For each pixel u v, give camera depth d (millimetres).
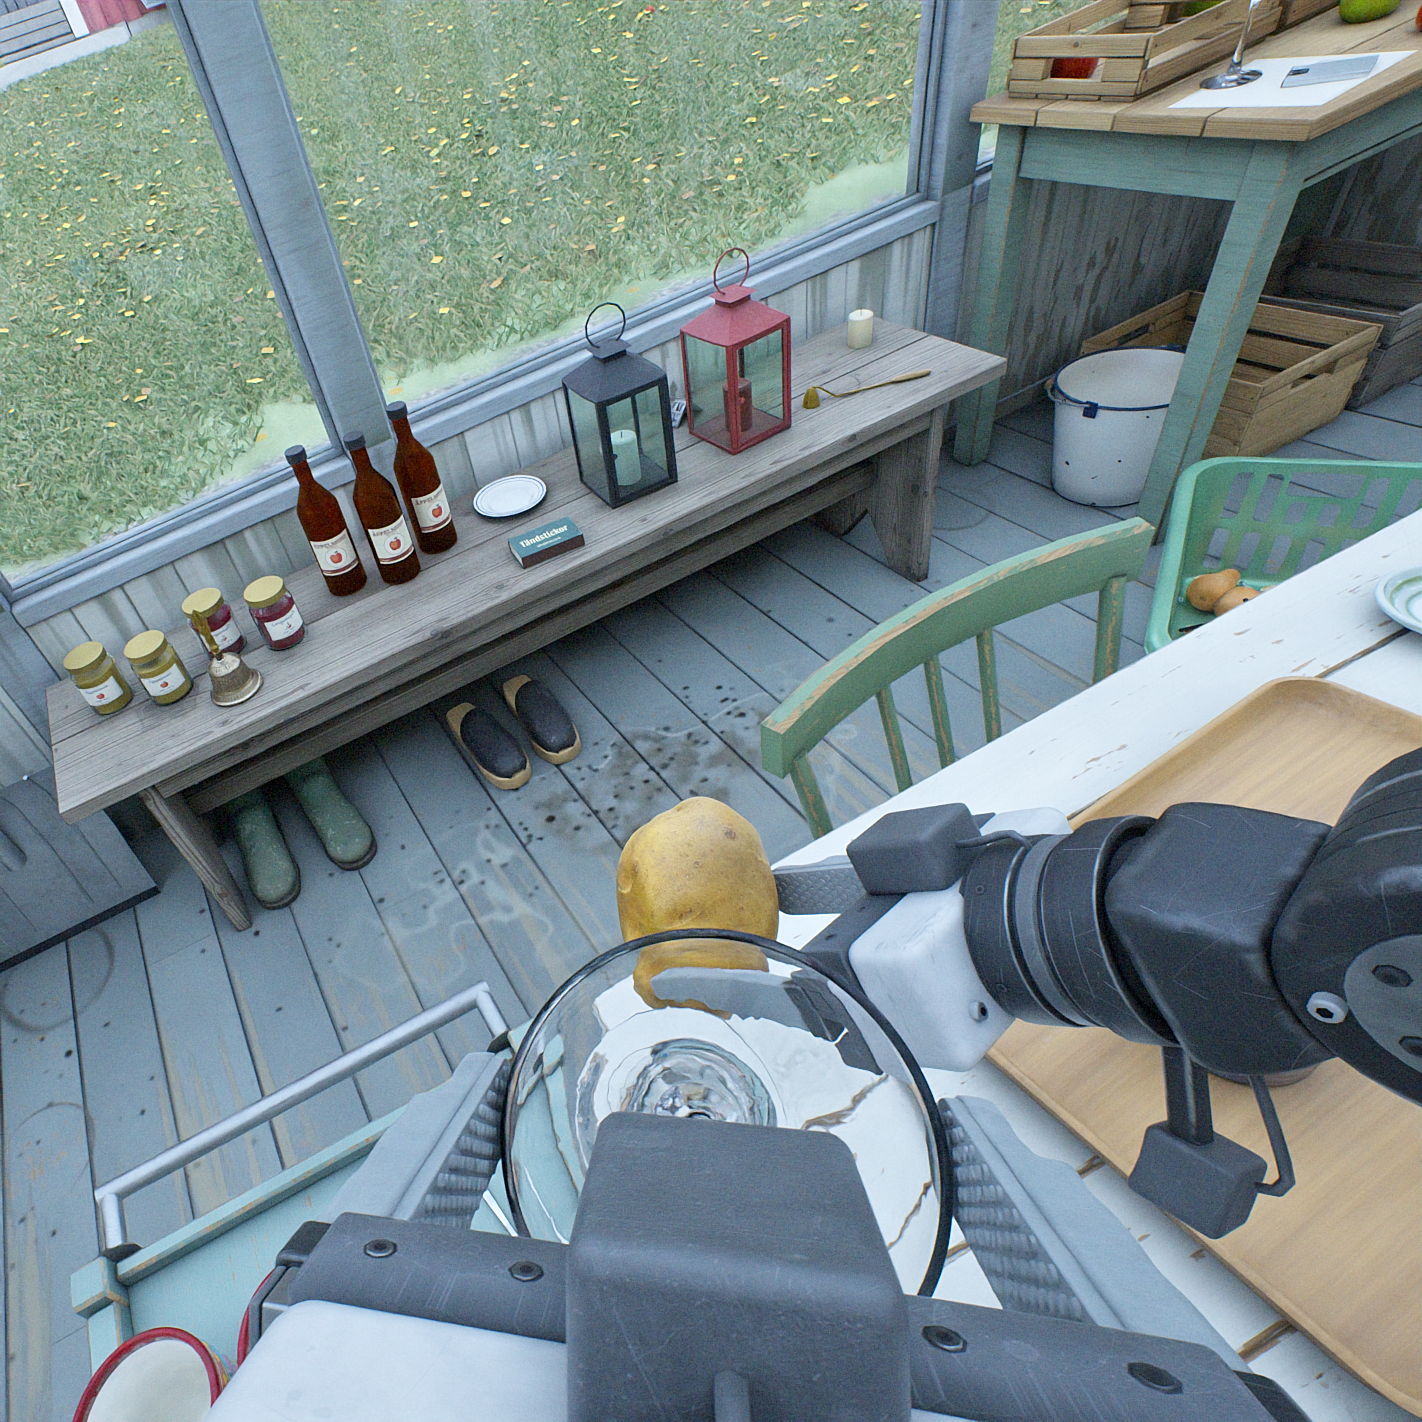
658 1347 87
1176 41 1479
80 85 7555
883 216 1847
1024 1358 105
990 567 789
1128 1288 135
